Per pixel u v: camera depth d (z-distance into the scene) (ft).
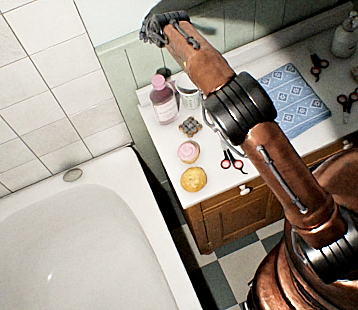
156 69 4.743
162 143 4.846
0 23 3.548
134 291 6.378
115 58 4.364
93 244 6.641
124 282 6.440
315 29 5.091
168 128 4.908
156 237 5.271
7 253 5.862
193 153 4.598
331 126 4.730
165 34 3.169
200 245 6.200
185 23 3.118
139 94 4.820
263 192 5.379
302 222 2.747
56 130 4.962
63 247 6.556
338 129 4.709
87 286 6.469
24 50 3.871
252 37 4.931
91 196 5.902
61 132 5.028
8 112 4.424
